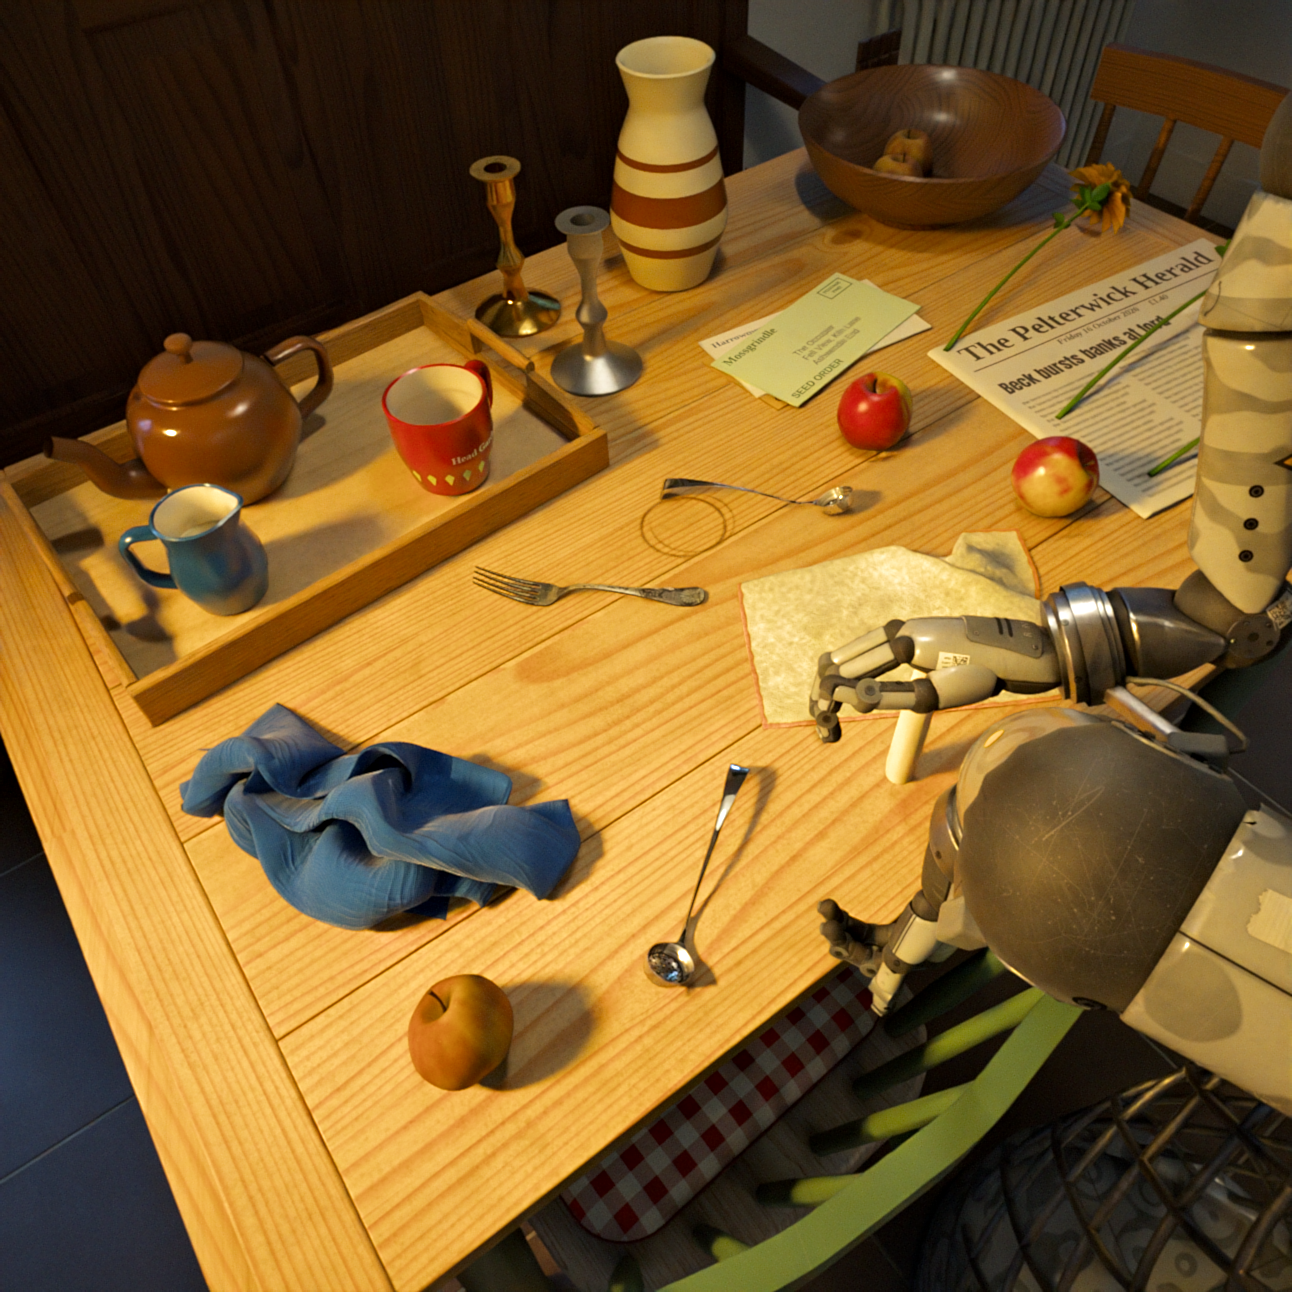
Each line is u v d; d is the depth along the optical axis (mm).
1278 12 2249
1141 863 226
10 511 928
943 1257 1039
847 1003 872
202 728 762
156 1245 1209
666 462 933
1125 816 229
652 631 805
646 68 999
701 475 920
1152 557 833
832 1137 772
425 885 633
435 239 1592
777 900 656
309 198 1437
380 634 814
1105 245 1137
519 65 1492
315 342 904
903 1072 757
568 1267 791
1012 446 928
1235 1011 219
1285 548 464
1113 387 967
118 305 1369
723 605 819
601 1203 783
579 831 694
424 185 1525
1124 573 823
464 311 1106
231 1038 614
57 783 737
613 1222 778
